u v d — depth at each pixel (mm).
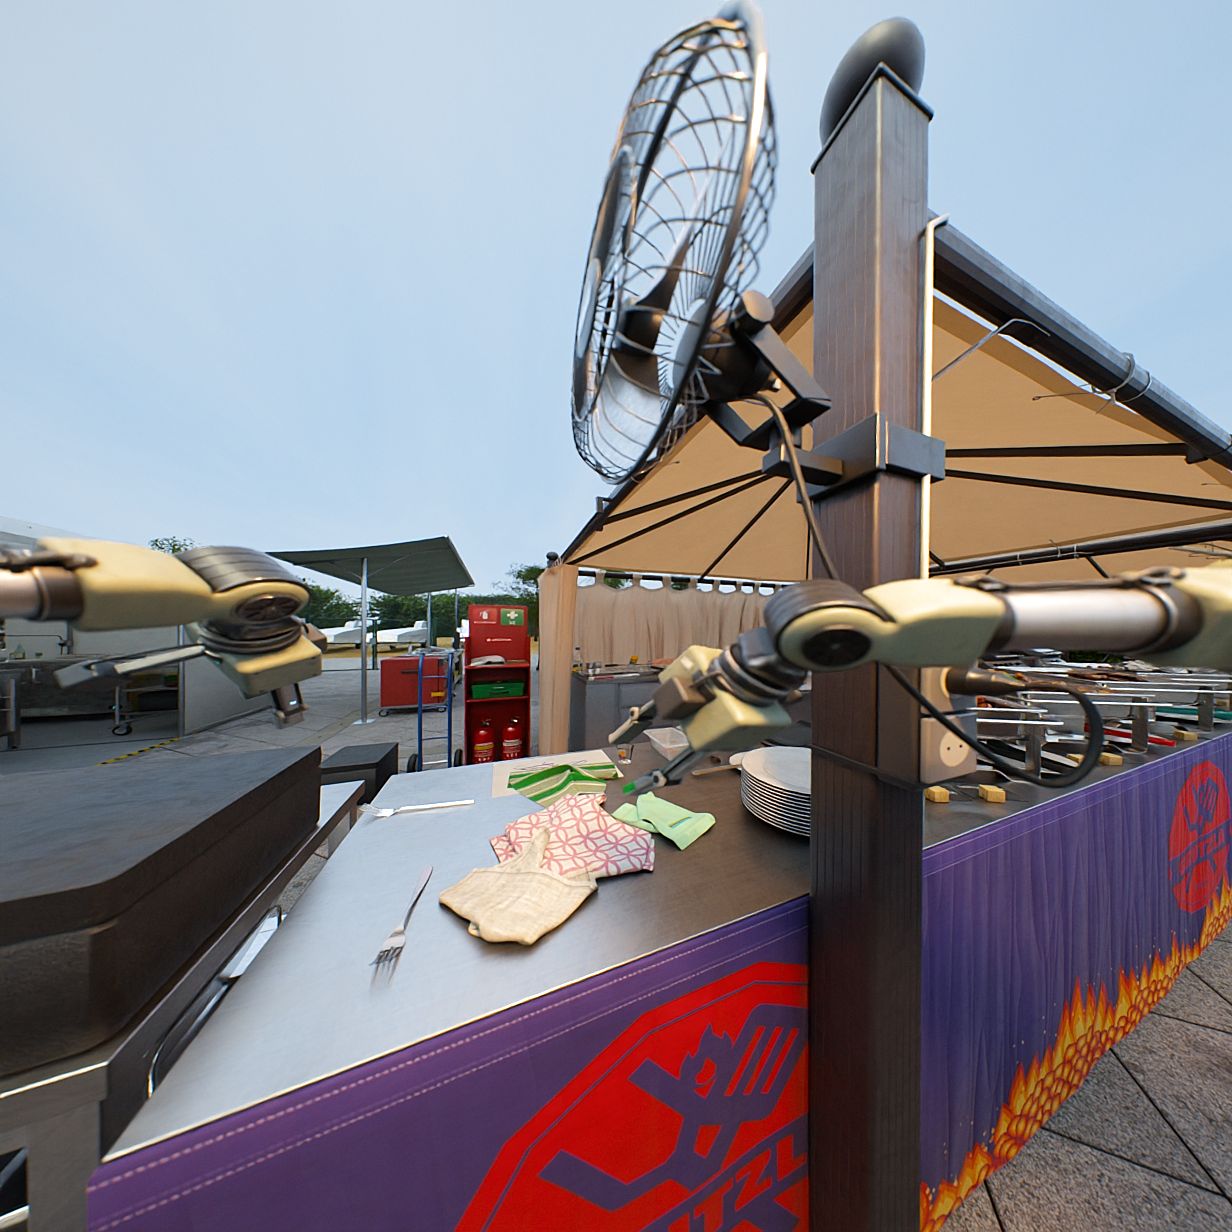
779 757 782
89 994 297
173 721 3934
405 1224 296
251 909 460
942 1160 582
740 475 2141
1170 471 1340
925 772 342
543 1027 341
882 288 385
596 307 280
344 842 596
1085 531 2131
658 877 513
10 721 3012
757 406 1005
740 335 314
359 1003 339
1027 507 2124
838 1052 427
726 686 254
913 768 349
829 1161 438
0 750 2978
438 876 514
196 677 3493
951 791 789
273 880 506
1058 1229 604
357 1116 285
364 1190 286
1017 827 682
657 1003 387
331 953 391
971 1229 604
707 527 2906
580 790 790
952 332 691
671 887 493
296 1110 271
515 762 959
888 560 392
